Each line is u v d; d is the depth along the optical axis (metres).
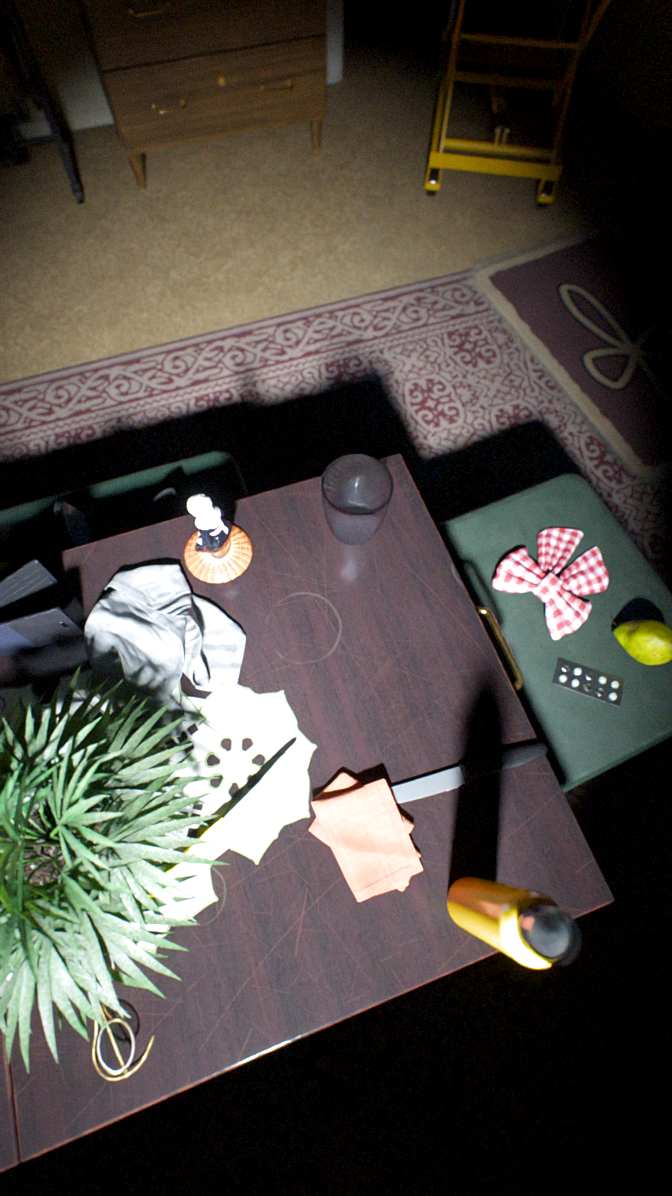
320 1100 1.017
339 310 1.771
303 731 0.684
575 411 1.629
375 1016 1.066
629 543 0.996
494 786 0.663
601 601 0.944
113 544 0.779
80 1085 0.551
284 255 1.873
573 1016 1.070
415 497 0.814
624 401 1.639
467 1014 1.069
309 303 1.789
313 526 0.793
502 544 0.985
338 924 0.606
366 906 0.613
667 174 2.067
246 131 1.916
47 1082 0.552
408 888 0.620
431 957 0.595
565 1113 1.015
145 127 1.812
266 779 0.662
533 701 0.882
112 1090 0.550
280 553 0.776
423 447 1.572
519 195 2.010
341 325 1.746
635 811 1.212
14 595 0.690
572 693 0.884
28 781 0.486
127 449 1.557
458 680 0.711
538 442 1.585
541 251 1.881
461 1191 0.973
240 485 1.033
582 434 1.598
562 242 1.900
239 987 0.583
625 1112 1.017
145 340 1.720
